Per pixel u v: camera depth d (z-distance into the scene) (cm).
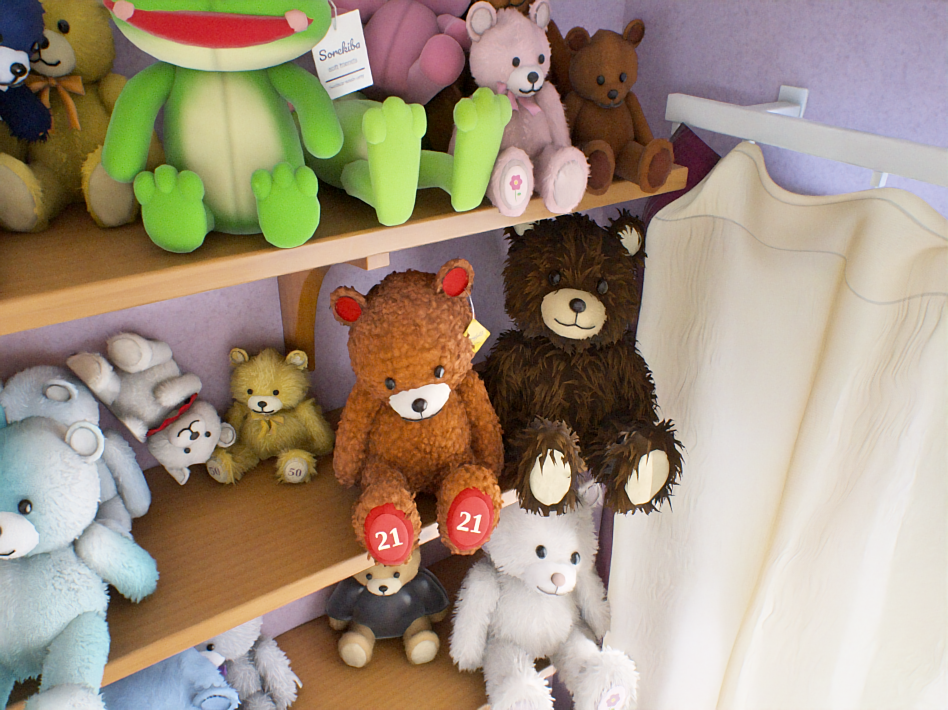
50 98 51.8
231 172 47.0
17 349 62.6
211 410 68.4
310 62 66.9
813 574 66.6
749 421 75.0
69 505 50.4
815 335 65.3
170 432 65.2
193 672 62.0
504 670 82.7
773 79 71.9
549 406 71.6
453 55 57.1
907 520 61.4
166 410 66.3
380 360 60.4
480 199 53.8
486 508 60.8
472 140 50.2
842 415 58.5
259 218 46.4
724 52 75.5
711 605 88.7
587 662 81.6
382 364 60.4
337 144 46.3
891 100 63.7
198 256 46.6
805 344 66.8
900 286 53.3
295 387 70.9
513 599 84.5
